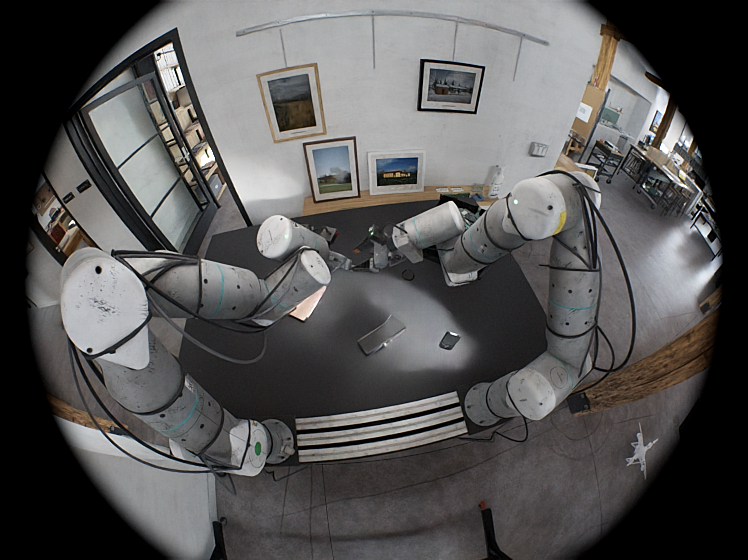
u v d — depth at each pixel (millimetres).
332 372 868
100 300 132
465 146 1466
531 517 963
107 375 153
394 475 1279
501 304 1018
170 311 269
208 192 2888
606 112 4367
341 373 865
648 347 1571
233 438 321
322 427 712
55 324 1807
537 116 1249
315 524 1062
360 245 814
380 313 1014
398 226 653
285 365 882
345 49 912
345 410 782
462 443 1380
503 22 758
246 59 850
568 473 1103
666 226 2903
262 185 1534
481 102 1198
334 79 1044
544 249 2428
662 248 2482
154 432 1311
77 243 1839
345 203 1615
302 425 713
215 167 2901
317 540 987
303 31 797
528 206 311
